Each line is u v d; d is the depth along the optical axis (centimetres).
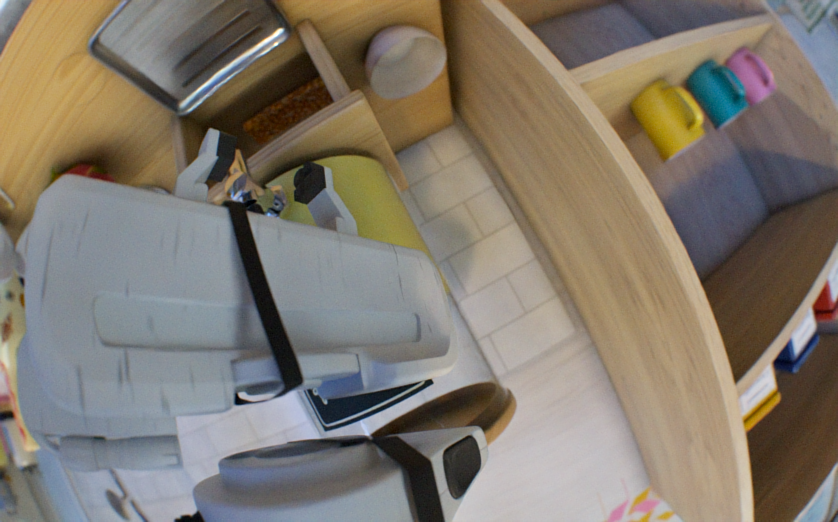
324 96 37.1
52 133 16.3
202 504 6.8
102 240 6.8
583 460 51.4
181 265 8.8
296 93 34.9
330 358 10.6
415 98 48.9
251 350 10.0
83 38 12.3
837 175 25.2
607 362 50.5
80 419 5.2
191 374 7.9
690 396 26.3
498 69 34.9
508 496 52.3
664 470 39.2
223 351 9.0
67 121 17.1
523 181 49.5
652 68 28.4
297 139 23.1
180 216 9.3
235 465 8.3
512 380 55.3
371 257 16.1
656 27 54.8
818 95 22.7
